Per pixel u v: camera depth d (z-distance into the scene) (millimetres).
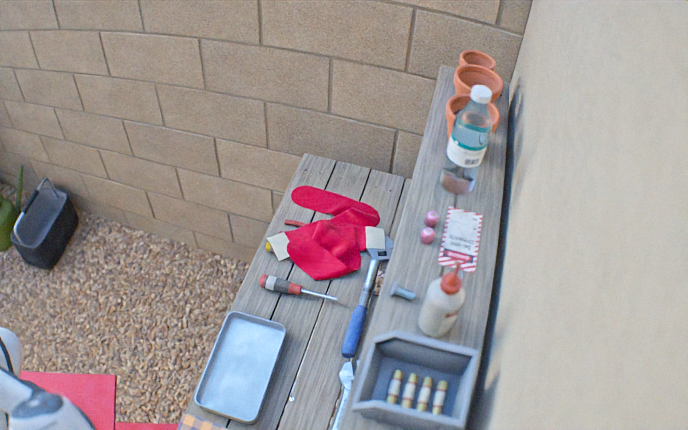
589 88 482
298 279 1221
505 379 567
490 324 768
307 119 1512
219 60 1424
